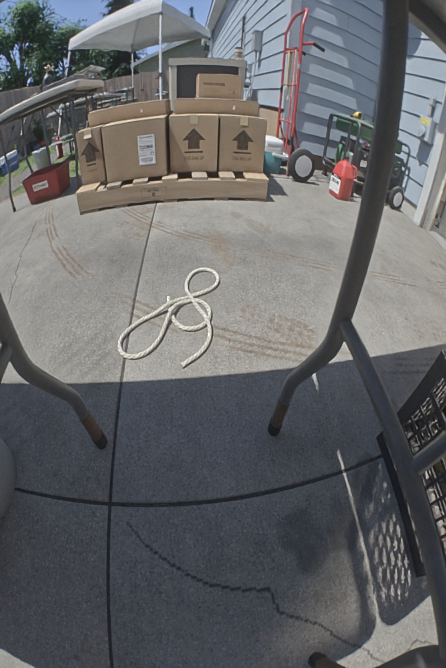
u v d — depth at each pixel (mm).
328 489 459
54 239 1111
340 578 339
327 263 1020
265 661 252
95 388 589
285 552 384
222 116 1176
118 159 1192
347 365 672
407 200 1762
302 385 627
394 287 961
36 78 8294
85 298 807
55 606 267
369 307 849
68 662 200
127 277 886
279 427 515
